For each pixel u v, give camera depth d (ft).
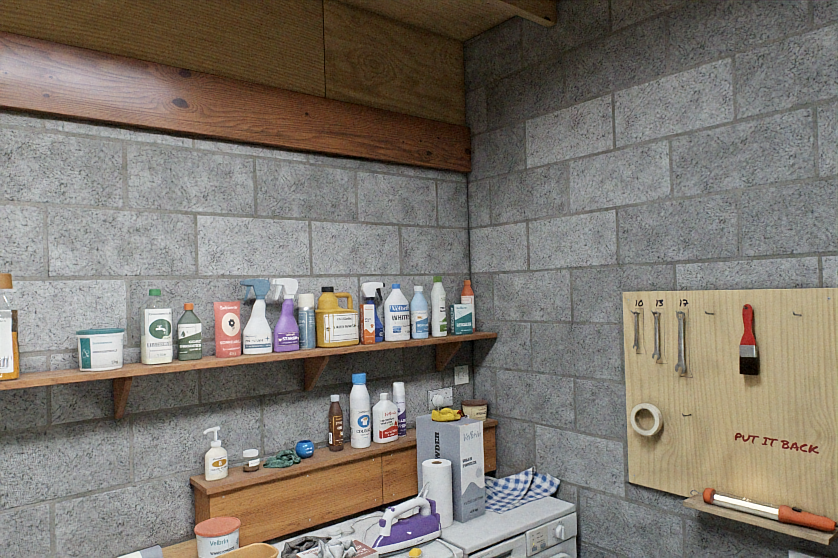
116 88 6.246
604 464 7.704
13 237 5.742
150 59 6.565
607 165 7.597
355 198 8.244
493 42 9.109
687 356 6.751
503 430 9.081
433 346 9.057
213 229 6.974
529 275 8.629
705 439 6.607
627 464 7.444
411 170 8.880
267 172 7.422
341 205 8.094
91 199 6.174
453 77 9.456
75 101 6.002
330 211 7.982
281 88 7.451
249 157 7.283
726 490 6.439
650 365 7.105
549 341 8.363
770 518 5.943
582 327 7.930
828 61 5.696
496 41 9.060
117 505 6.249
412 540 6.604
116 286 6.300
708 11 6.575
